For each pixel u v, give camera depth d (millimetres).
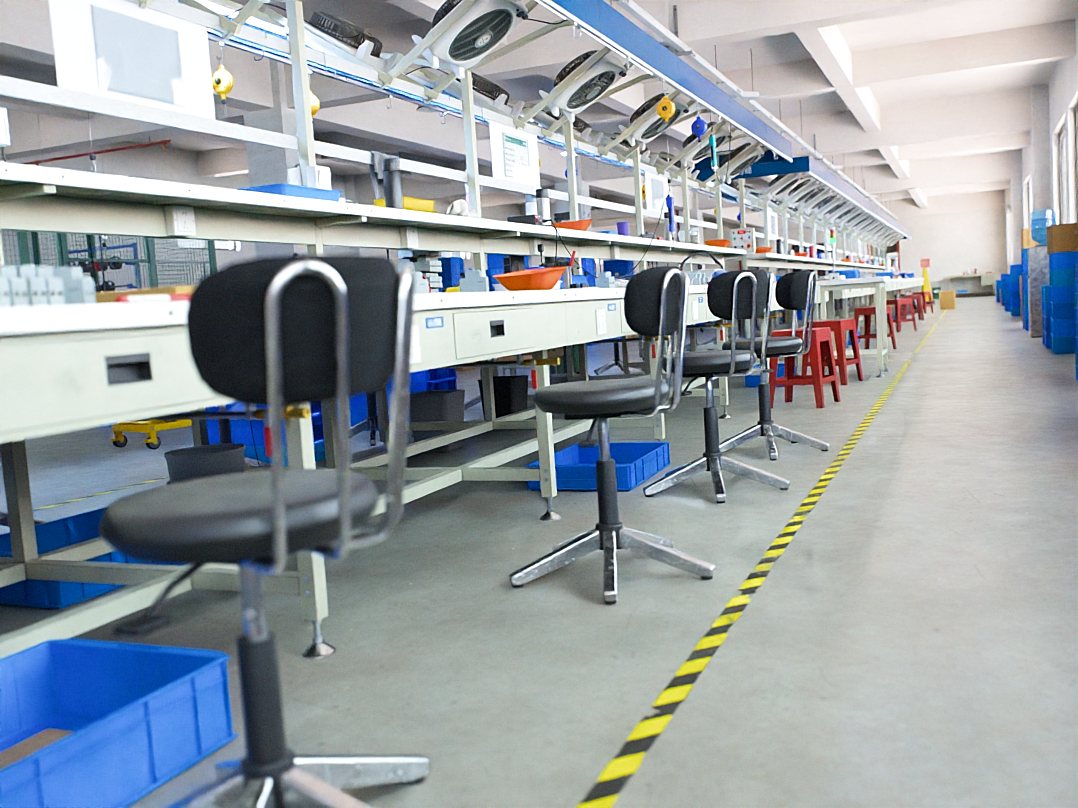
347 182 20735
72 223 2625
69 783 1429
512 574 2586
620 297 3692
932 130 16545
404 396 1349
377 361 1236
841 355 7238
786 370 6370
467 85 4745
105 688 1839
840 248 37121
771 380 6124
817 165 10816
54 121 12021
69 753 1431
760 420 4486
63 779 1420
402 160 4249
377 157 4051
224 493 1287
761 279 3507
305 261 1109
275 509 1133
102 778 1484
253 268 1098
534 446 4065
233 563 1242
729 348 4392
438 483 3330
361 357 1203
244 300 1095
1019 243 24149
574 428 4477
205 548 1154
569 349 7528
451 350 2522
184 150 16554
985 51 12209
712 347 10807
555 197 5818
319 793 1313
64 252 10581
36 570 2456
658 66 5276
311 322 1136
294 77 3562
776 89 13181
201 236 3066
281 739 1341
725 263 38786
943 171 24698
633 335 18573
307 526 1191
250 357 1108
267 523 1168
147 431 6110
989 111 16197
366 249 21042
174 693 1622
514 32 9700
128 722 1532
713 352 3677
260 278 1100
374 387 1257
